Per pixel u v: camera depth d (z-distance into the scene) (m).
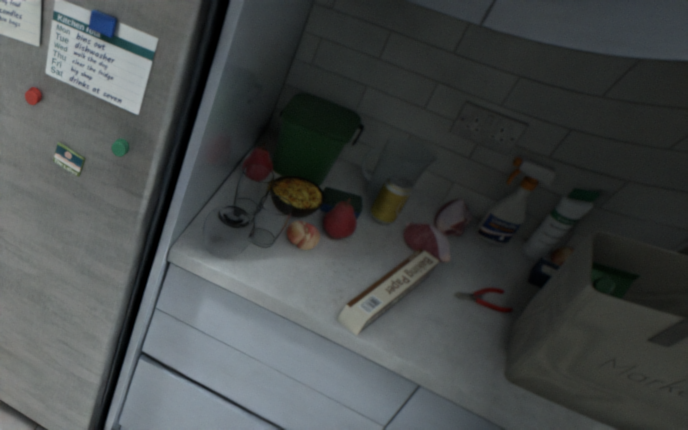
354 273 1.520
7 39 1.337
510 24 1.153
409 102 1.635
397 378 1.430
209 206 1.649
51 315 1.787
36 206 1.571
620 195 1.488
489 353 1.382
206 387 1.869
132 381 1.971
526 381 1.310
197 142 1.321
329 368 1.523
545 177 1.482
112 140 1.333
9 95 1.420
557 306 1.233
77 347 1.804
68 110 1.353
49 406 2.067
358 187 1.742
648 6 1.069
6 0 1.276
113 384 2.020
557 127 1.474
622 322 1.145
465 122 1.574
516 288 1.524
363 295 1.399
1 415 2.279
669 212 1.468
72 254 1.597
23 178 1.542
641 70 1.360
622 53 1.105
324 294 1.469
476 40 1.468
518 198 1.536
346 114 1.654
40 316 1.818
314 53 1.704
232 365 1.696
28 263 1.713
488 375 1.341
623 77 1.375
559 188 1.541
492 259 1.588
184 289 1.638
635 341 1.154
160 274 1.601
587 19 1.101
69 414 2.027
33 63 1.335
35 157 1.481
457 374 1.339
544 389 1.298
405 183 1.578
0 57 1.374
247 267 1.511
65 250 1.603
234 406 1.801
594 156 1.470
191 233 1.578
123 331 1.781
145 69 1.196
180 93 1.214
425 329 1.417
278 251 1.554
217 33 1.226
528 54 1.428
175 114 1.249
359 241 1.597
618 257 1.261
